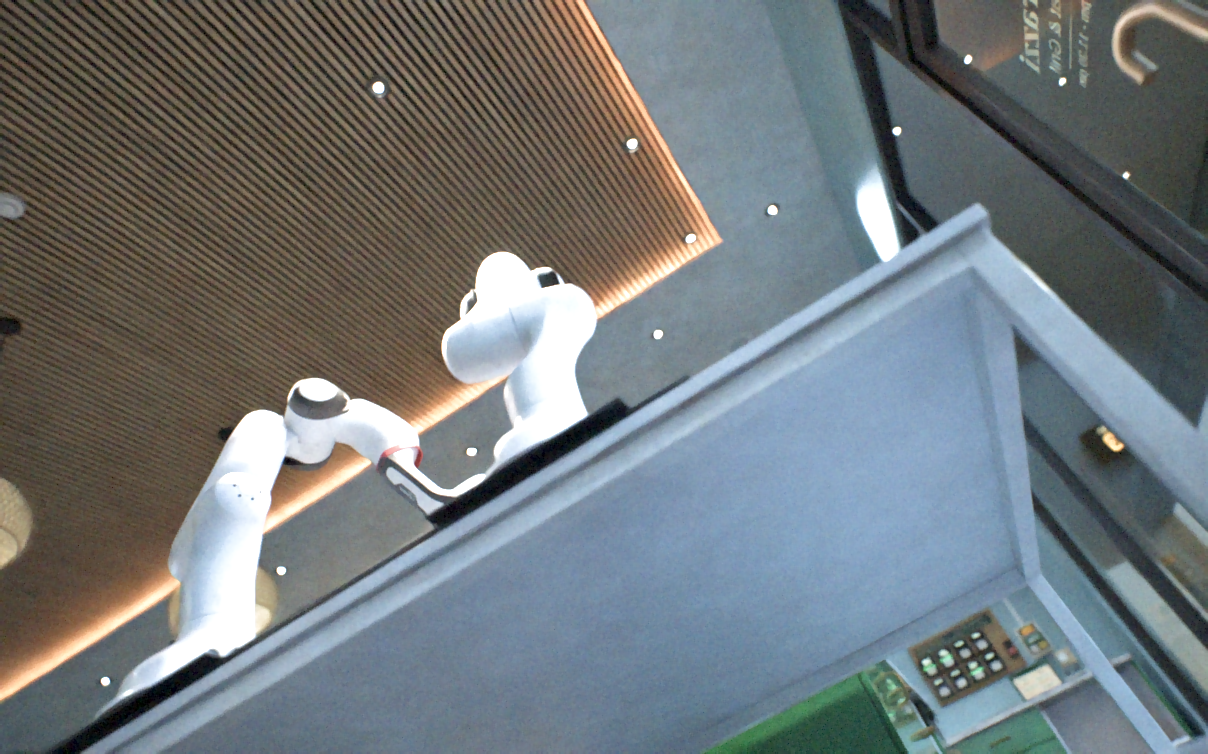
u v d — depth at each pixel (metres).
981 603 1.784
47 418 4.021
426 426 5.022
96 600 5.194
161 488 4.645
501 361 1.221
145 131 3.172
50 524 4.565
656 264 4.678
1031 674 4.376
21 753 6.077
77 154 3.168
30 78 2.920
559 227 4.238
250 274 3.799
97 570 4.987
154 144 3.216
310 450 1.619
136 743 1.031
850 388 0.989
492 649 1.197
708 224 4.557
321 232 3.761
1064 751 3.976
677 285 4.740
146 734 1.031
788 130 4.159
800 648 1.699
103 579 5.082
